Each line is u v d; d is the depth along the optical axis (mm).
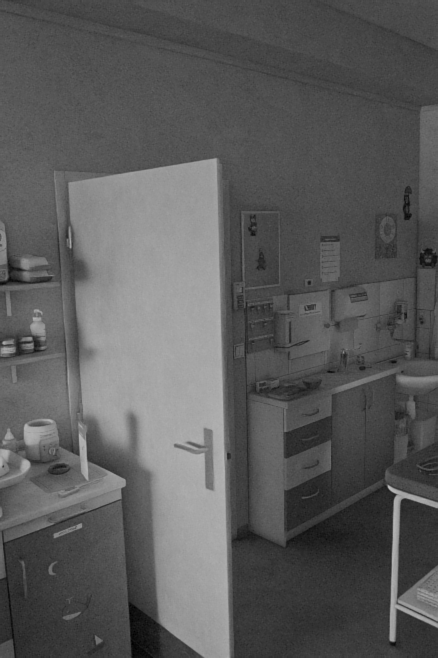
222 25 2674
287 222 3541
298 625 2683
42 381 2546
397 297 4477
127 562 2536
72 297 2593
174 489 2213
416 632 2606
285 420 3236
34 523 1944
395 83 3731
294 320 3524
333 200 3830
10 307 2407
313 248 3735
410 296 4610
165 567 2325
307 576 3070
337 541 3412
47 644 2020
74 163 2549
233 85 3138
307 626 2674
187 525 2182
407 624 2663
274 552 3314
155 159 2839
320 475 3504
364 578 3035
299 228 3622
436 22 3465
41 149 2440
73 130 2530
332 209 3832
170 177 2002
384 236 4256
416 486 2295
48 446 2327
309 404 3362
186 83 2922
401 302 4414
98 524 2120
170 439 2191
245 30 2774
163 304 2119
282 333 3491
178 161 2935
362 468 3818
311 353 3788
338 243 3909
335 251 3894
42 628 2001
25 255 2332
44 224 2482
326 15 3169
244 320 3368
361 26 3393
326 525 3604
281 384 3590
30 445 2330
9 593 1905
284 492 3310
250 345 3393
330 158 3767
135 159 2761
